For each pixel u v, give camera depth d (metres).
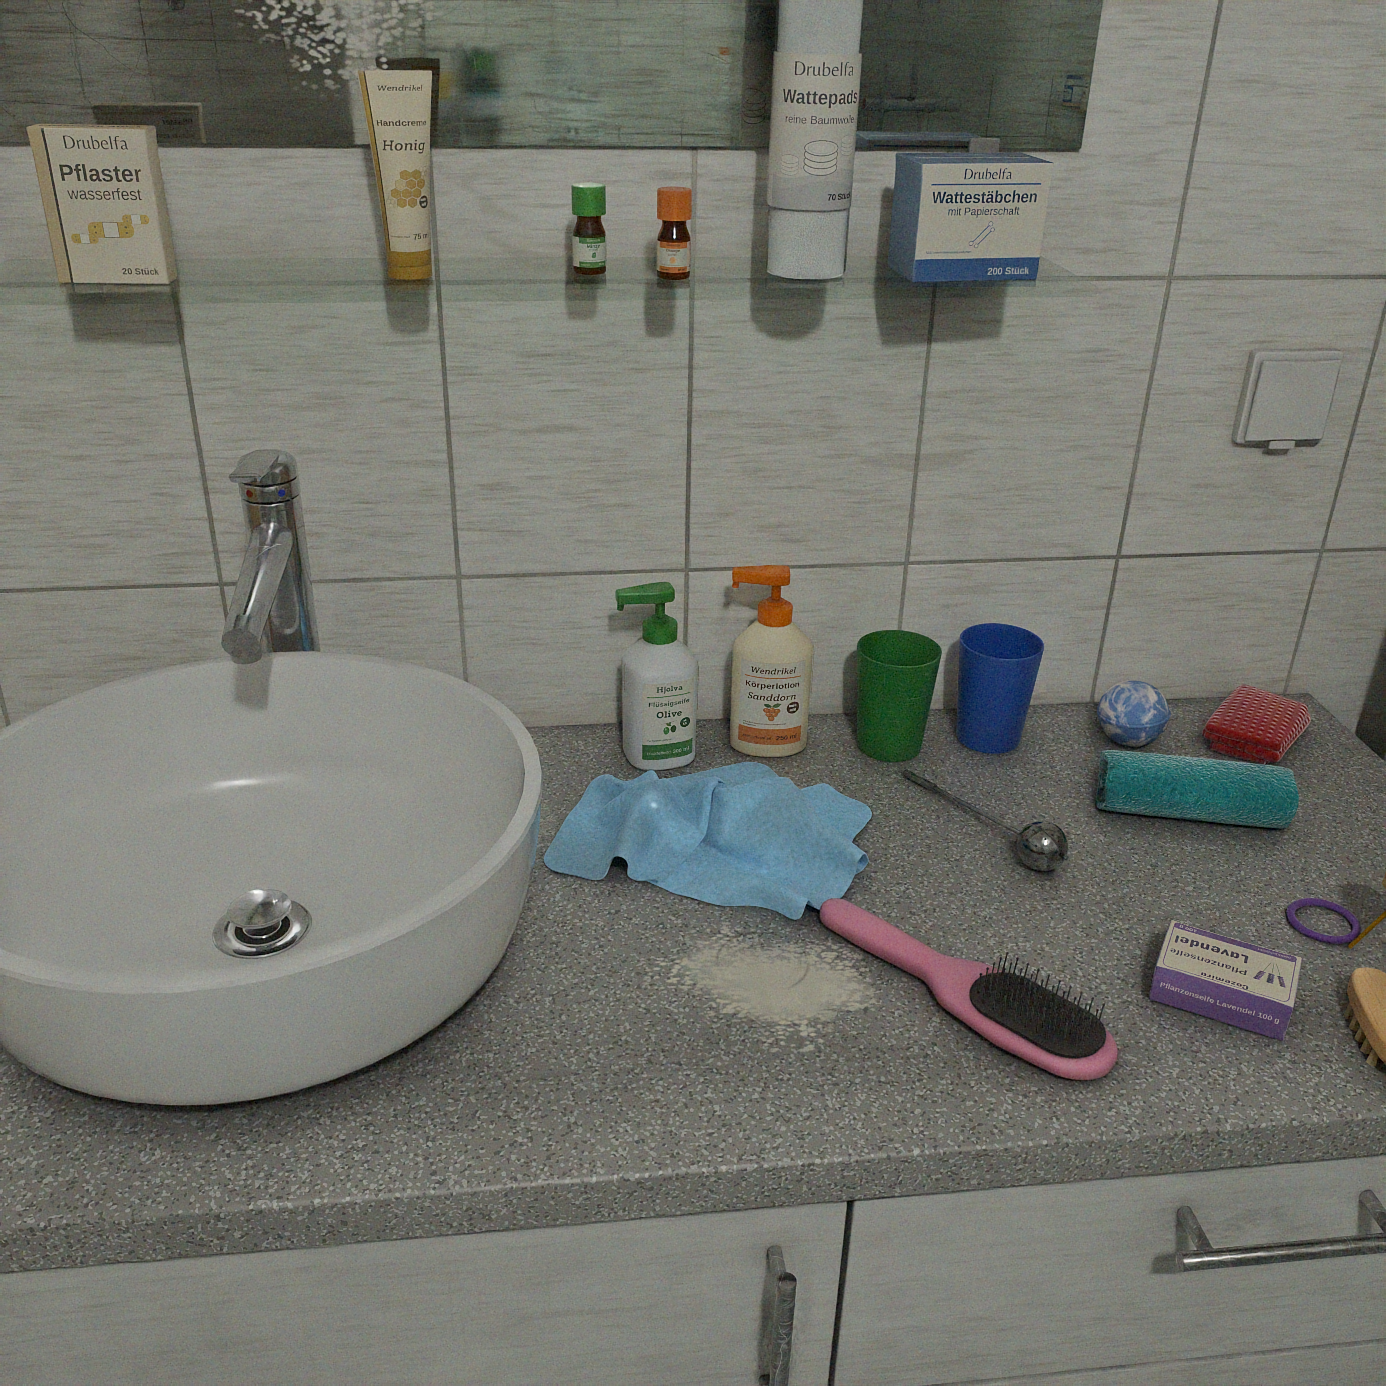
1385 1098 0.850
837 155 0.939
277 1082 0.779
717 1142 0.808
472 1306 0.844
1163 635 1.283
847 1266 0.870
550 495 1.142
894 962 0.944
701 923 0.992
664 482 1.149
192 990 0.716
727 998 0.921
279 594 1.057
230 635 0.905
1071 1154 0.821
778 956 0.961
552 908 1.005
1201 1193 0.877
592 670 1.227
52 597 1.133
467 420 1.103
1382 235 1.121
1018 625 1.258
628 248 1.053
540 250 1.046
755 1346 0.897
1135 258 1.105
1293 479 1.220
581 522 1.157
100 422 1.068
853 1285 0.879
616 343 1.087
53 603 1.135
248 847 1.024
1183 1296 0.927
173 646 1.167
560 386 1.099
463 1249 0.819
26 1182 0.772
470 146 1.004
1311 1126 0.835
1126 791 1.102
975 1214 0.860
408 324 1.061
